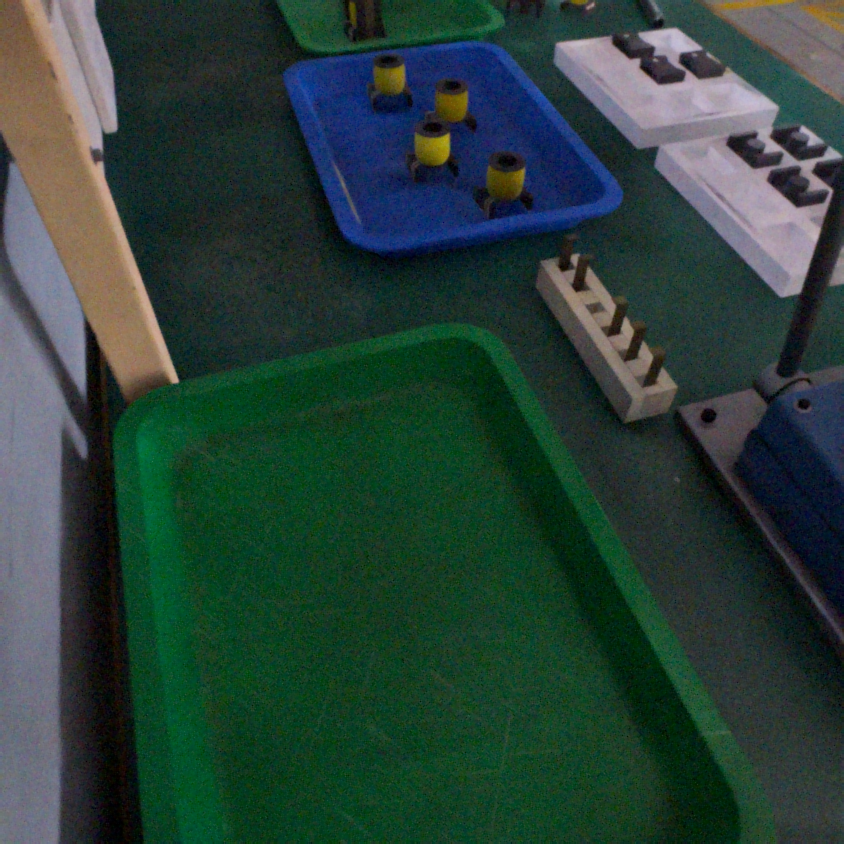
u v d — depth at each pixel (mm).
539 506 382
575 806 297
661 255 565
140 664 305
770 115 687
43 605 307
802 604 375
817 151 622
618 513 410
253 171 635
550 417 456
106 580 413
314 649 338
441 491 397
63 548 351
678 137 672
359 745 311
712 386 475
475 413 434
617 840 289
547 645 341
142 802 271
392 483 400
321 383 425
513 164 571
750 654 358
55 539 342
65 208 331
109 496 415
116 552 390
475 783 302
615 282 543
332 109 704
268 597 355
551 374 480
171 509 380
